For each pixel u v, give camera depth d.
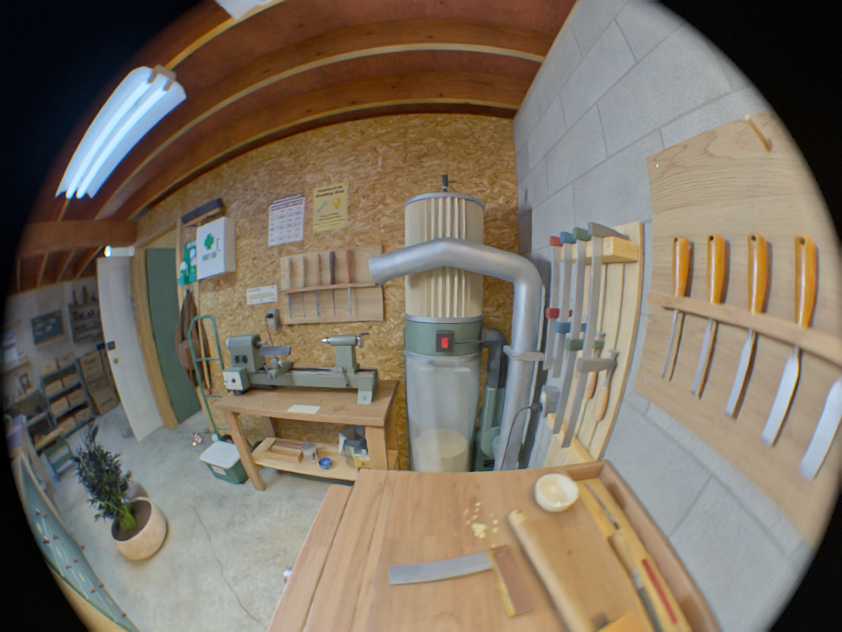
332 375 1.166
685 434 0.272
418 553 0.322
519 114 0.817
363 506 0.412
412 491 0.456
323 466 1.284
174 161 0.789
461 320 0.952
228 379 1.117
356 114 1.088
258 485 1.309
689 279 0.246
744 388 0.151
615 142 0.330
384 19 0.334
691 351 0.258
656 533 0.267
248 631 0.473
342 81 0.732
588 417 0.589
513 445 0.982
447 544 0.338
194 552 0.731
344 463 1.379
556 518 0.365
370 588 0.258
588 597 0.208
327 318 1.333
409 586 0.265
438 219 0.839
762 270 0.094
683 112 0.117
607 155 0.378
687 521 0.217
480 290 0.998
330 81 0.710
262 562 0.847
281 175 1.057
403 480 0.486
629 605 0.169
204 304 1.324
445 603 0.239
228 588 0.634
